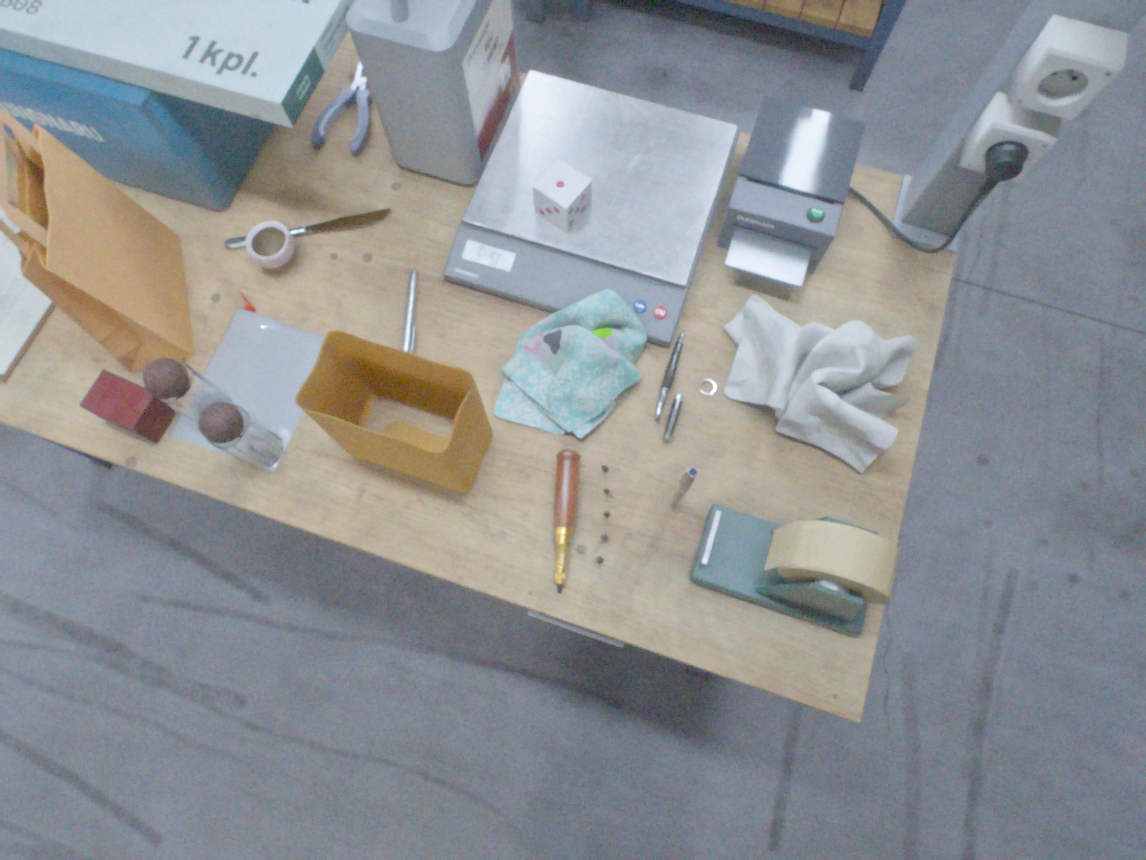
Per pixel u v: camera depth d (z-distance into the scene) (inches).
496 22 32.81
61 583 64.52
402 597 64.03
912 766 59.59
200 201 36.62
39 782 59.47
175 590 64.29
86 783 59.44
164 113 31.20
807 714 60.88
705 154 36.07
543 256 34.80
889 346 31.00
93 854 57.82
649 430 33.47
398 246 36.55
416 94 31.96
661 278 33.95
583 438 33.36
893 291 35.65
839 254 36.30
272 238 35.72
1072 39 24.34
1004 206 76.31
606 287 34.44
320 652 62.61
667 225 34.81
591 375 32.18
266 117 29.05
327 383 28.82
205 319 35.34
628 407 33.82
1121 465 67.47
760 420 33.59
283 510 32.37
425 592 64.16
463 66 30.82
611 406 33.58
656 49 83.03
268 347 34.83
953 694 61.31
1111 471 67.30
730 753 59.98
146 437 32.47
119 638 63.03
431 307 35.48
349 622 63.38
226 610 63.74
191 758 60.02
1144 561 64.70
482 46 32.12
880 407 32.51
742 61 82.44
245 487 32.71
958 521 65.91
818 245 33.68
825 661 30.28
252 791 59.23
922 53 82.73
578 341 31.70
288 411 33.81
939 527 65.75
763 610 30.94
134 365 34.26
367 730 60.65
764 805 58.75
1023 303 72.75
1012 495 66.64
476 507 32.38
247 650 62.68
